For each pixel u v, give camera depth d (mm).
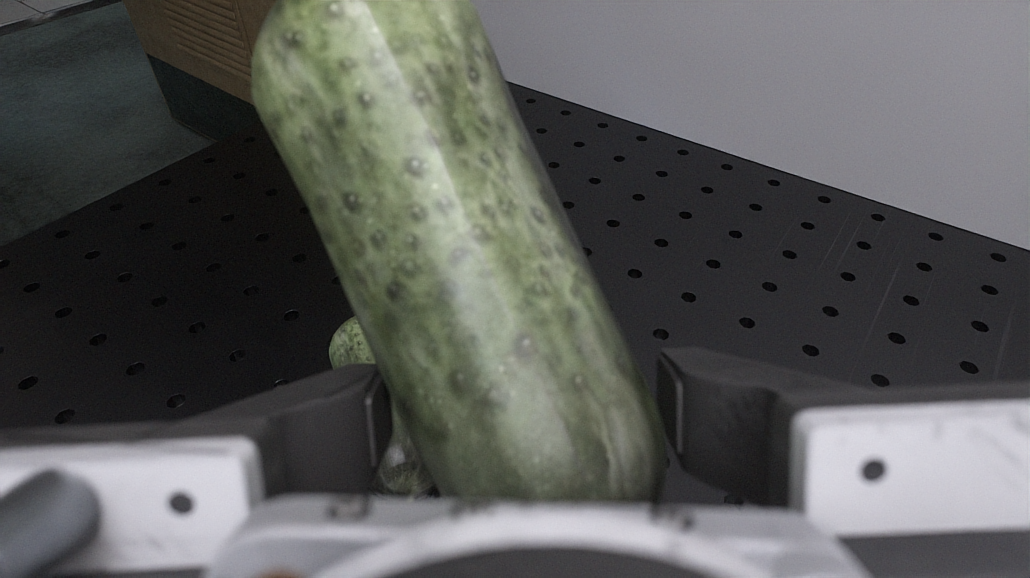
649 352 489
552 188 143
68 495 66
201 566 71
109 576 70
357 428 124
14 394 459
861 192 635
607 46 708
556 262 128
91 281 545
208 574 52
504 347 120
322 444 118
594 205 626
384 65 123
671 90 692
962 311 523
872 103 584
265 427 77
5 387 463
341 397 120
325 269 557
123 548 71
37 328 505
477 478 121
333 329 505
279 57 127
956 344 497
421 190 122
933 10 519
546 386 120
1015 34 498
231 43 1678
